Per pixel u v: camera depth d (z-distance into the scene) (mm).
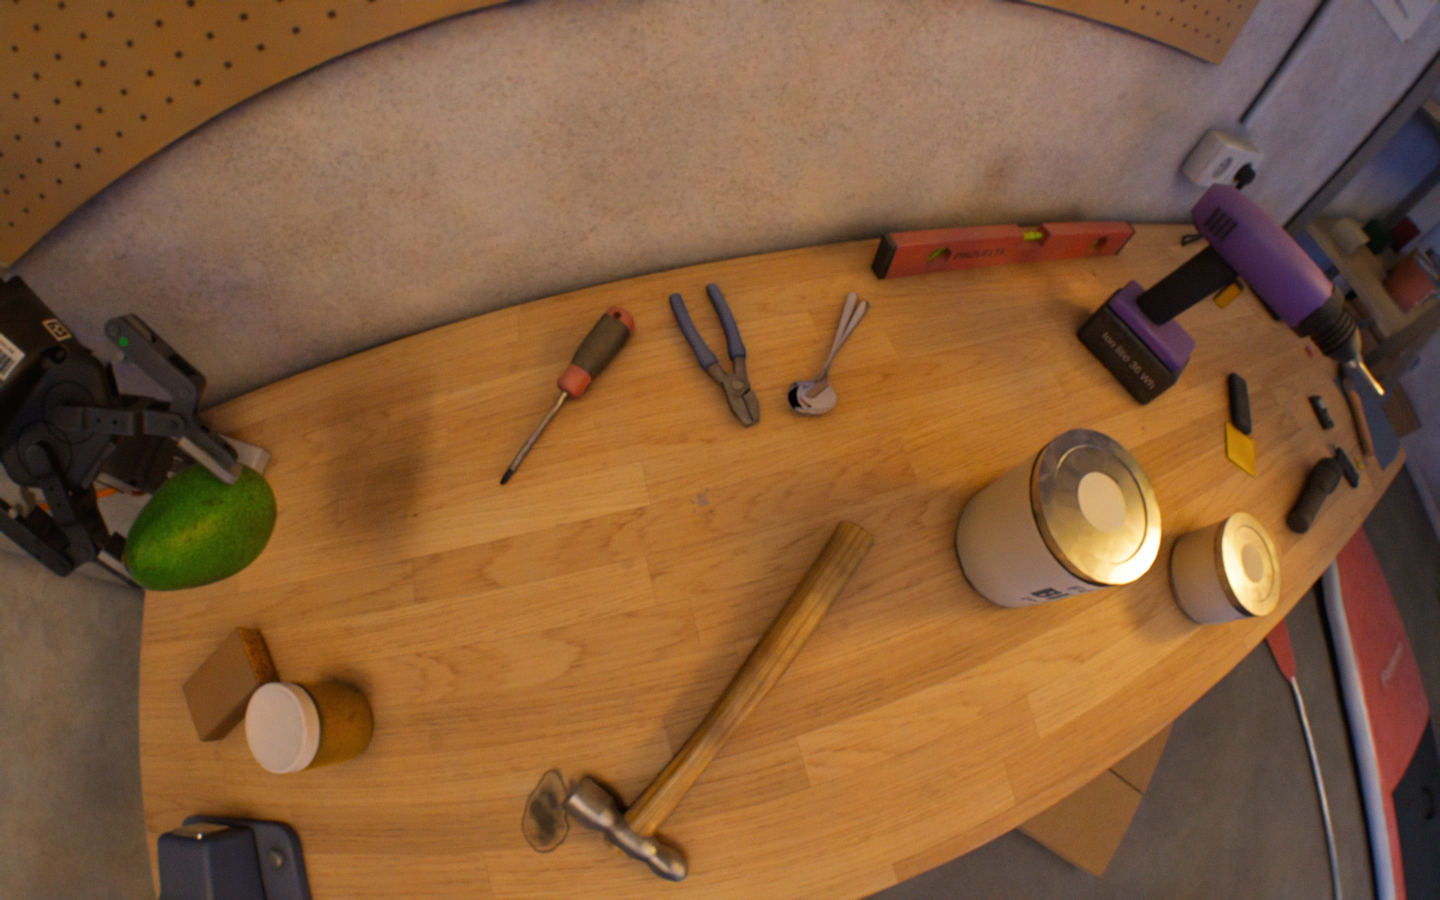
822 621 354
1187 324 508
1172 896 747
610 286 501
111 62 125
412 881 251
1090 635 340
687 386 445
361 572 361
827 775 303
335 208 323
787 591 365
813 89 359
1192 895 732
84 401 119
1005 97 387
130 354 132
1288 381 475
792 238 528
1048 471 271
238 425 426
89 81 123
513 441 419
